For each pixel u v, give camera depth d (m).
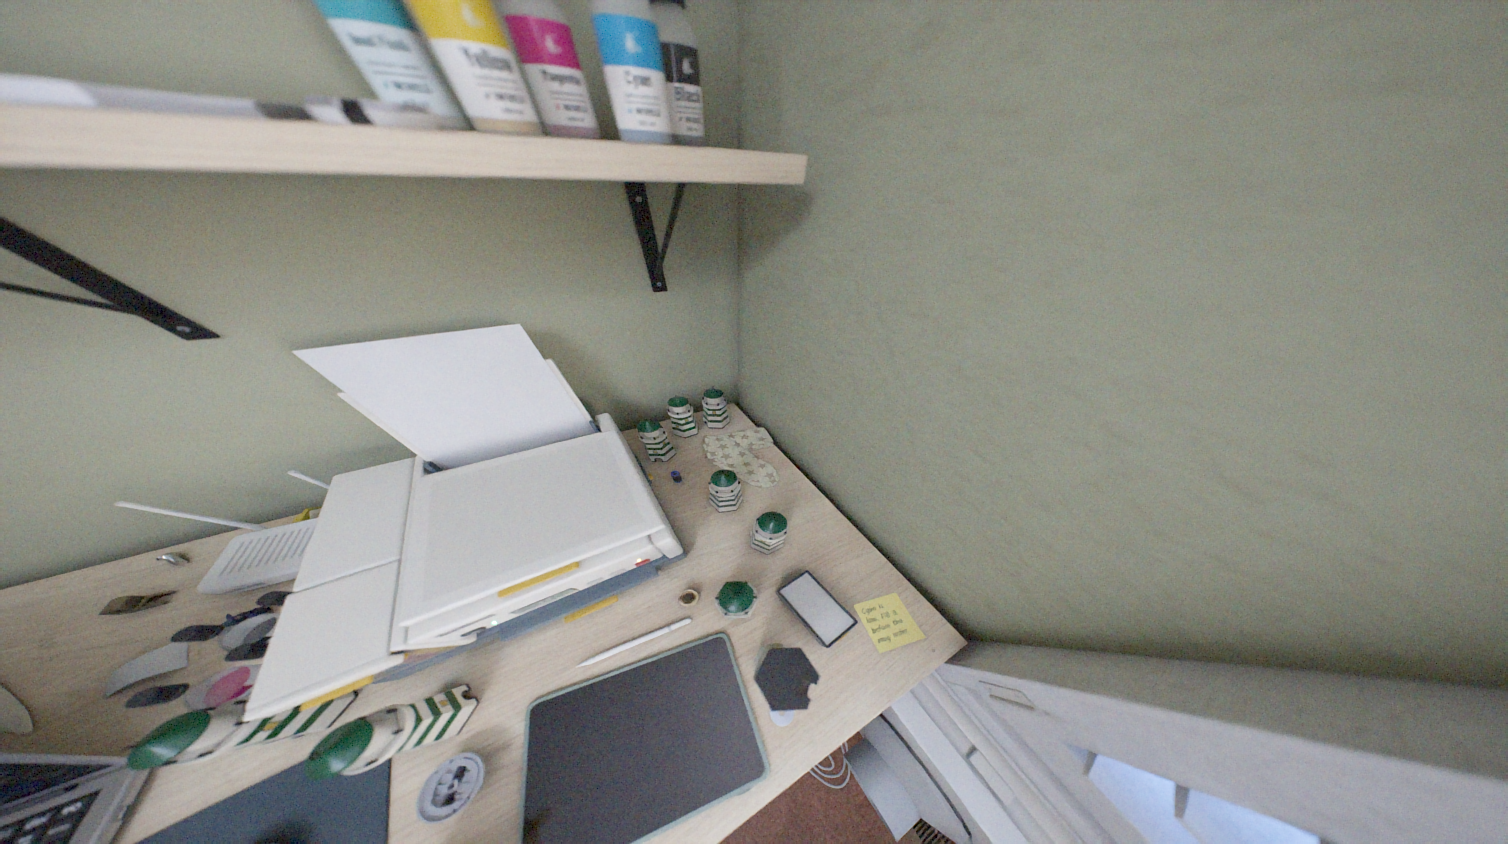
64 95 0.125
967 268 0.244
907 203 0.258
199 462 0.419
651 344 0.579
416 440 0.429
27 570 0.435
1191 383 0.177
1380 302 0.127
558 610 0.405
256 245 0.295
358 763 0.272
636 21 0.204
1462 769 0.126
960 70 0.196
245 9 0.213
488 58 0.192
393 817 0.302
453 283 0.381
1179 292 0.166
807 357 0.481
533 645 0.409
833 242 0.339
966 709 0.454
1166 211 0.158
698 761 0.336
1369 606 0.163
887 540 0.538
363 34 0.194
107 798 0.293
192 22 0.209
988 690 0.387
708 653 0.408
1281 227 0.136
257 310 0.329
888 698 0.389
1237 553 0.194
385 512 0.392
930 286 0.274
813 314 0.422
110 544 0.454
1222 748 0.199
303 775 0.317
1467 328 0.116
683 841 0.301
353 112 0.167
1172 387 0.184
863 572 0.504
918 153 0.235
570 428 0.520
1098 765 0.300
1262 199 0.137
